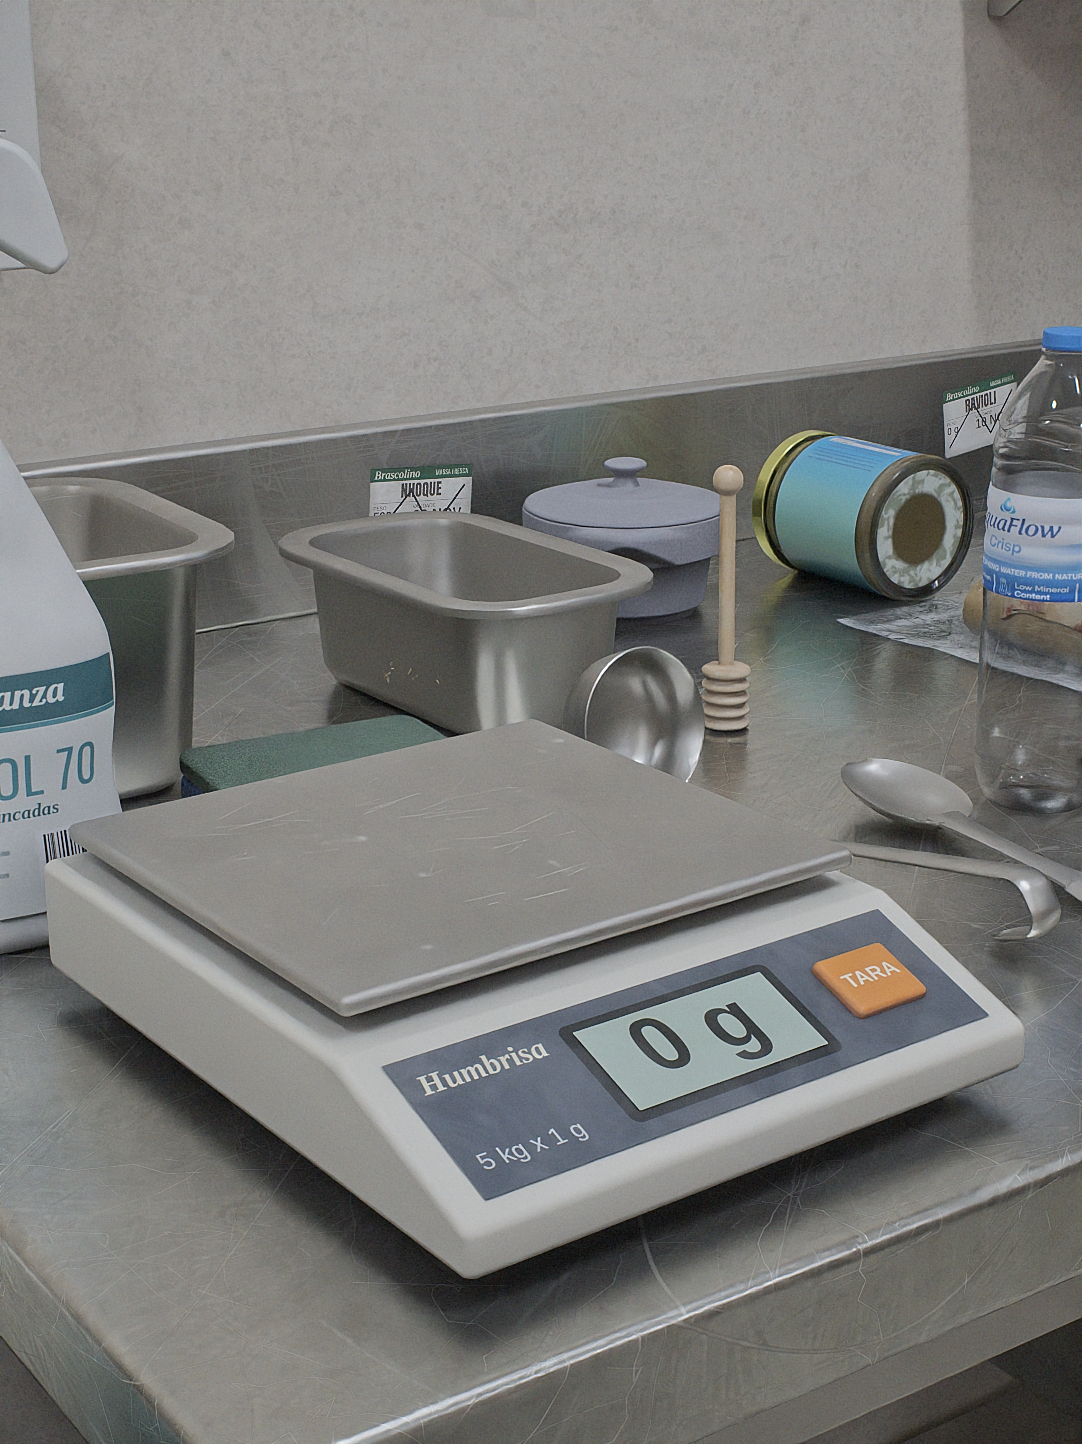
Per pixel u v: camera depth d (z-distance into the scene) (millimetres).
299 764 822
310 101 1097
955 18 1310
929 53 1306
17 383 1051
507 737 773
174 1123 631
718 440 1258
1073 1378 771
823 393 1292
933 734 953
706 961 630
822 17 1257
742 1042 604
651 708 887
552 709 941
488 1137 557
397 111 1125
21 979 723
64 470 1047
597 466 1216
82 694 729
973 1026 631
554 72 1170
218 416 1112
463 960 597
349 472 1131
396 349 1159
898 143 1310
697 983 621
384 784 728
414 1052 577
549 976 616
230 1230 576
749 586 1188
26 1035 684
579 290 1212
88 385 1070
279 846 676
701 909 641
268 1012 597
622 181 1210
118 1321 537
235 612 1115
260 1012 598
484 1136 557
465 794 719
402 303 1154
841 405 1302
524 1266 559
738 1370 555
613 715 882
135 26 1039
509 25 1148
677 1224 578
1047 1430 1561
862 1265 571
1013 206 1373
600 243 1212
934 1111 635
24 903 735
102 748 742
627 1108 576
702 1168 573
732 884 647
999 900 780
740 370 1287
